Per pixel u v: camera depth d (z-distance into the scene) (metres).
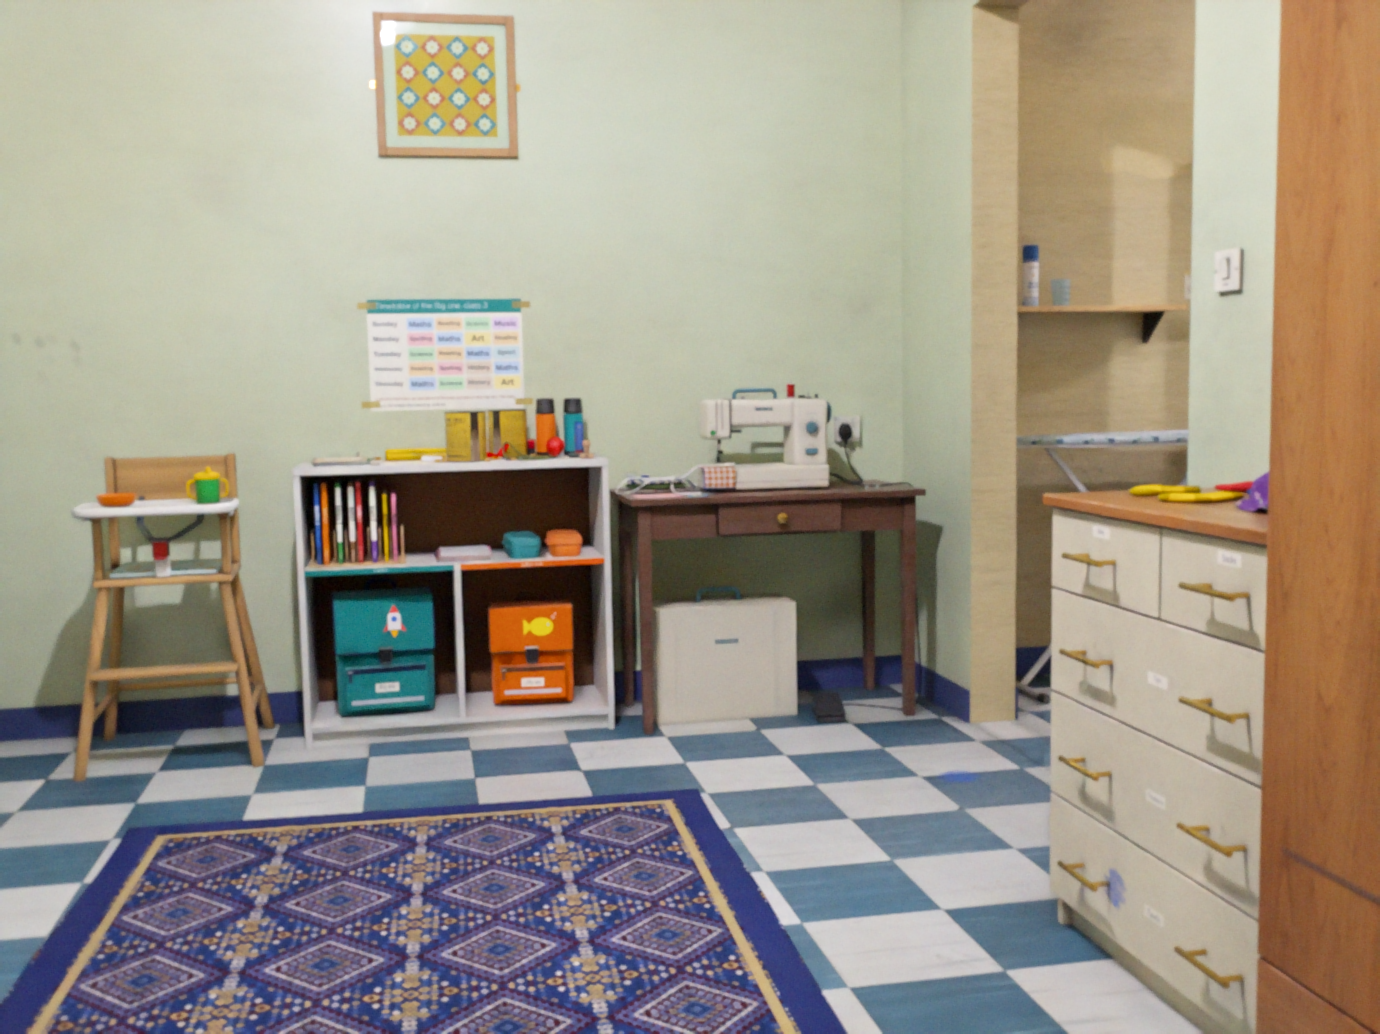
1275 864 1.755
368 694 4.197
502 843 3.226
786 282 4.642
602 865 3.064
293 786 3.738
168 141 4.225
